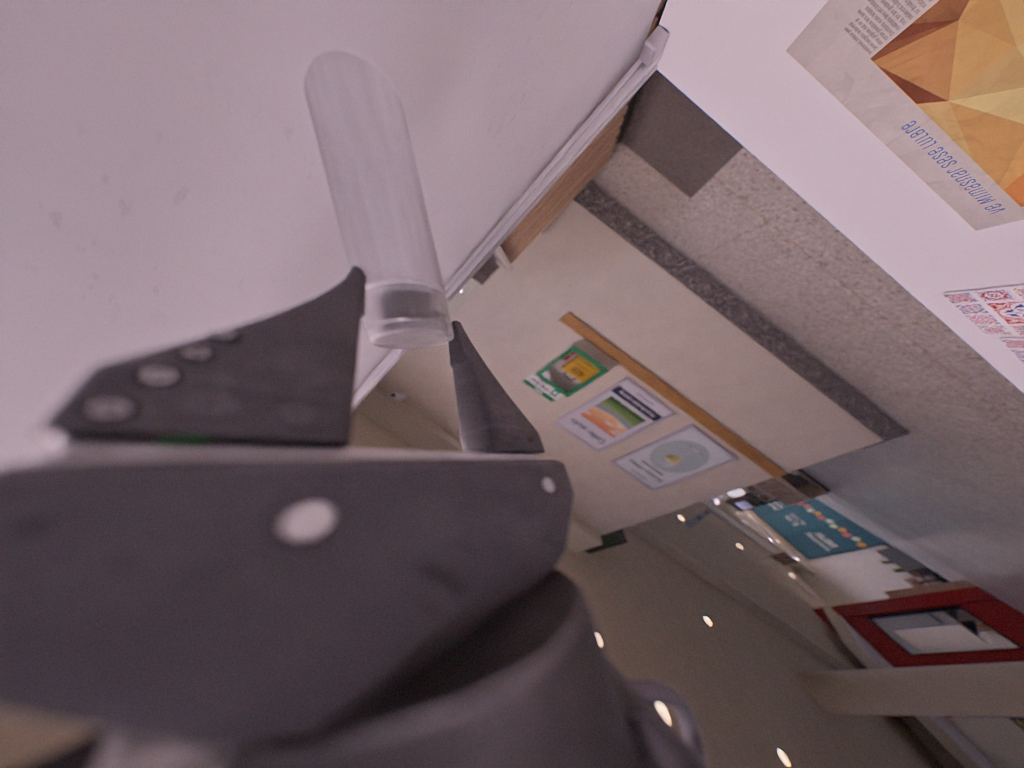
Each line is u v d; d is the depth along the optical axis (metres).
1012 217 0.226
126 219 0.128
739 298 1.815
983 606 5.230
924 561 7.029
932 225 0.265
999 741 4.218
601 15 0.215
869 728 3.902
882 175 0.256
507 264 1.515
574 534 3.033
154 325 0.180
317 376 0.052
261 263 0.191
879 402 1.841
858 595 8.180
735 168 1.048
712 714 2.414
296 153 0.151
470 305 2.280
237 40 0.109
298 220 0.182
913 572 7.595
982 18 0.162
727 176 1.098
